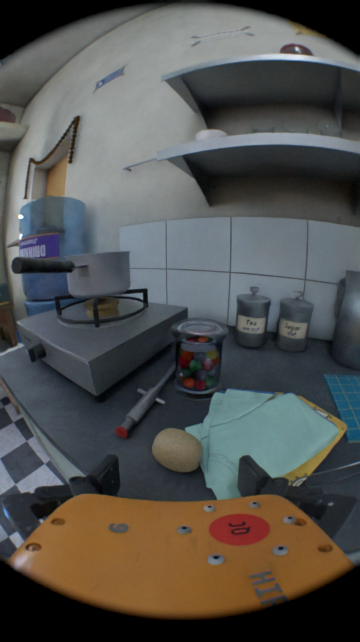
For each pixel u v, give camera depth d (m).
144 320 0.376
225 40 0.240
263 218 0.450
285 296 0.475
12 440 0.808
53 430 0.193
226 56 0.287
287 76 0.194
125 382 0.312
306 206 0.395
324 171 0.307
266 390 0.287
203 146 0.288
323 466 0.138
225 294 0.550
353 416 0.191
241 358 0.389
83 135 0.643
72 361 0.248
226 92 0.313
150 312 0.425
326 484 0.111
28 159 0.930
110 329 0.330
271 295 0.492
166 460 0.149
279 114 0.332
